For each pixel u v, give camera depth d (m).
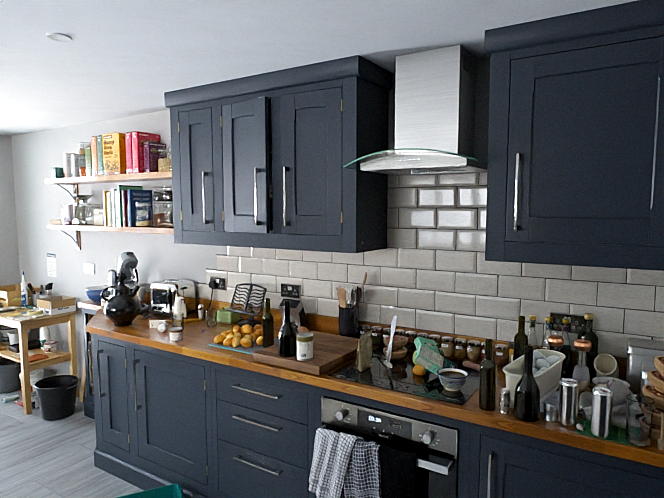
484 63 2.218
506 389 1.711
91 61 2.259
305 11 1.687
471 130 2.218
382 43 2.018
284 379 2.208
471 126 2.215
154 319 3.160
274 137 2.479
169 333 2.807
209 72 2.446
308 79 2.316
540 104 1.809
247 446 2.369
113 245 3.847
